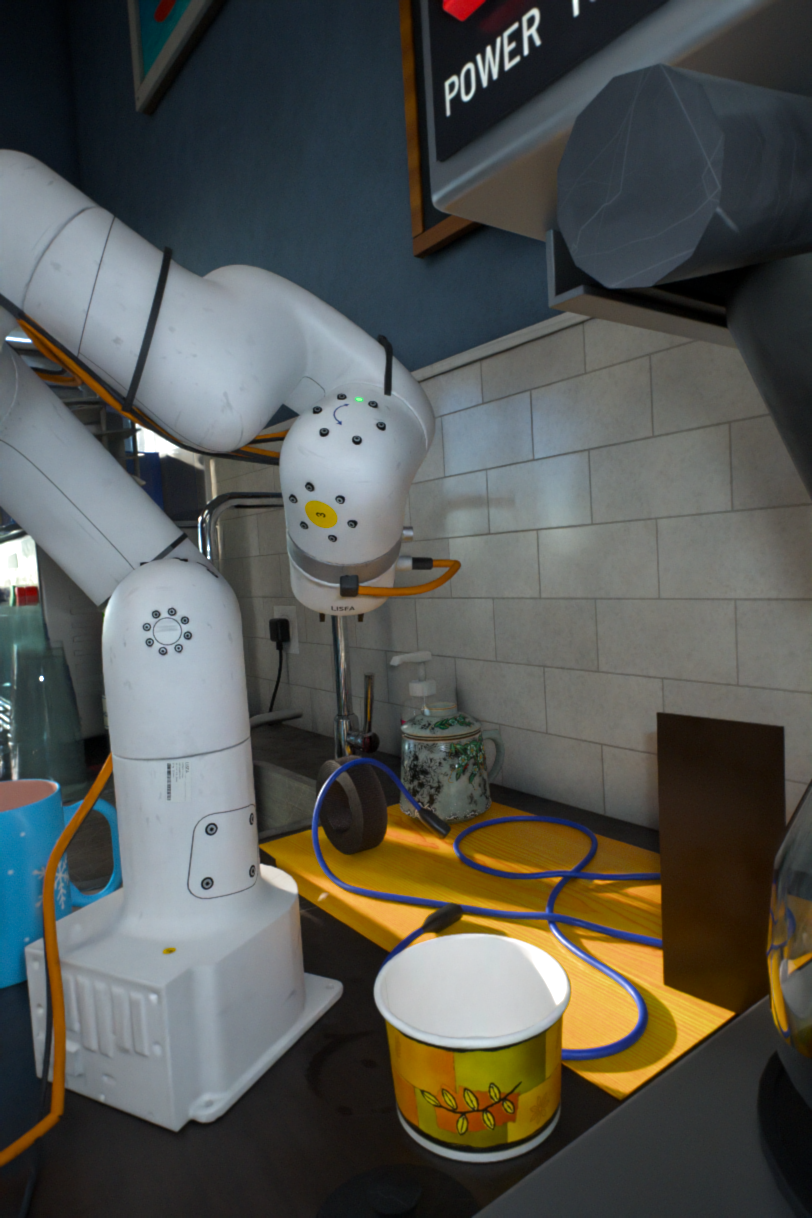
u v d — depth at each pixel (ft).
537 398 2.663
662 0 0.499
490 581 2.934
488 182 0.659
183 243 5.098
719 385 2.125
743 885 1.421
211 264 4.780
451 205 0.698
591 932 1.791
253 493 3.050
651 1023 1.436
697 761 1.466
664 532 2.305
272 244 4.145
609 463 2.444
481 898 2.004
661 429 2.283
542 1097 1.159
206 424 1.384
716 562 2.178
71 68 6.711
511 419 2.771
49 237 1.282
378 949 1.780
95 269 1.300
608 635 2.506
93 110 6.335
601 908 1.908
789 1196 0.745
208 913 1.398
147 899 1.392
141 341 1.328
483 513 2.932
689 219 0.315
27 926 1.735
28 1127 1.266
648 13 0.509
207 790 1.391
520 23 0.592
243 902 1.446
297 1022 1.474
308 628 4.103
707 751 1.450
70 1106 1.311
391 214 3.297
